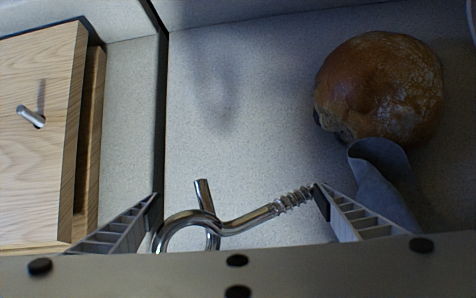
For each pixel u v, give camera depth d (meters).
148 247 0.299
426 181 0.278
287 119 0.314
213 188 0.305
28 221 0.262
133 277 0.084
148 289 0.079
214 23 0.358
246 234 0.288
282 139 0.309
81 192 0.305
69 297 0.076
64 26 0.321
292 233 0.283
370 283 0.076
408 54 0.250
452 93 0.297
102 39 0.368
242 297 0.073
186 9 0.337
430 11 0.326
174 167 0.317
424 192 0.275
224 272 0.085
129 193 0.316
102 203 0.318
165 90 0.377
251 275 0.083
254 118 0.320
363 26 0.333
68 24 0.321
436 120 0.255
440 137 0.287
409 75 0.242
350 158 0.254
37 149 0.281
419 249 0.085
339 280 0.078
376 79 0.249
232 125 0.321
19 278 0.084
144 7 0.337
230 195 0.301
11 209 0.268
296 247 0.094
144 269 0.088
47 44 0.318
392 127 0.249
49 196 0.265
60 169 0.271
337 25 0.337
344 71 0.260
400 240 0.093
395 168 0.272
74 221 0.297
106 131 0.341
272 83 0.328
